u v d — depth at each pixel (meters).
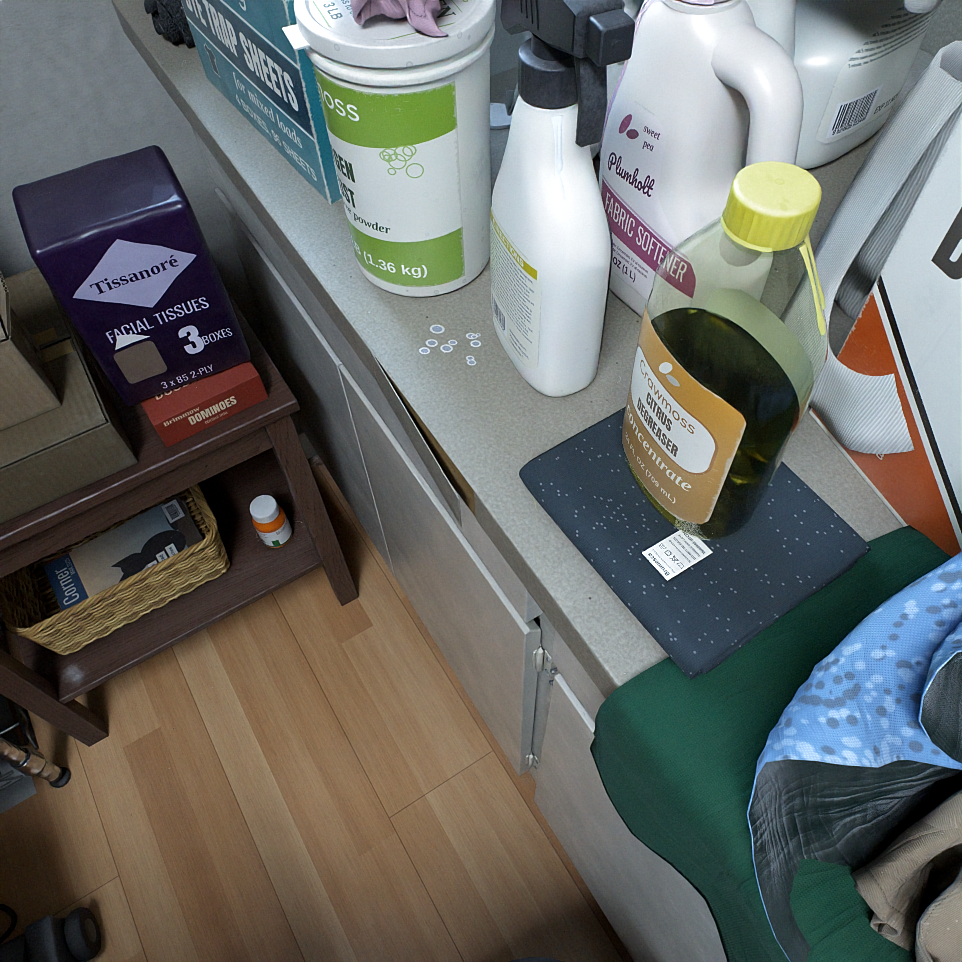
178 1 0.768
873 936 0.363
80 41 0.893
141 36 0.830
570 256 0.444
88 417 0.859
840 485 0.503
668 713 0.420
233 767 1.296
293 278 0.870
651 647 0.447
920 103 0.469
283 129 0.665
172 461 0.932
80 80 0.921
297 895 1.191
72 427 0.852
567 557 0.480
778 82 0.418
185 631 1.241
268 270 0.990
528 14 0.381
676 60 0.439
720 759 0.406
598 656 0.445
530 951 1.143
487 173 0.556
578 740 0.713
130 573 1.274
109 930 1.171
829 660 0.362
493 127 0.723
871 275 0.518
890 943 0.361
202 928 1.170
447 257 0.574
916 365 0.429
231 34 0.648
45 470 0.861
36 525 0.888
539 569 0.476
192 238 0.788
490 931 1.159
